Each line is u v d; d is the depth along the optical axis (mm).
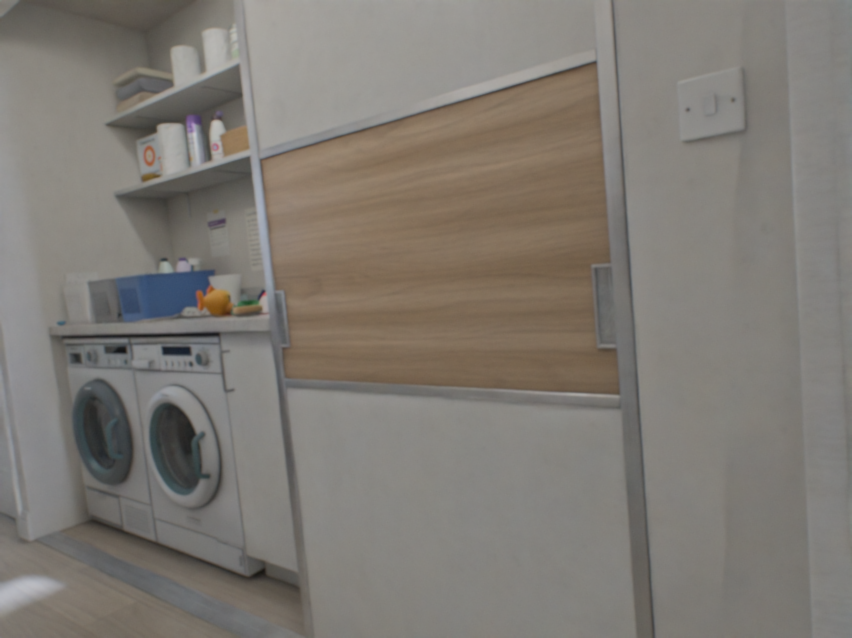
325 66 1365
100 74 3012
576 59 1019
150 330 2272
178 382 2284
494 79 1114
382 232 1324
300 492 1599
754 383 905
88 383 2649
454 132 1184
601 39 988
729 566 958
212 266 3085
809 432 856
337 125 1365
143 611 2035
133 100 2868
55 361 2830
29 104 2769
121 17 3002
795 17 808
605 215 1026
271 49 1463
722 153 894
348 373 1439
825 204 813
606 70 989
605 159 1008
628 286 1010
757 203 875
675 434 984
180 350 2241
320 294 1463
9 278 2694
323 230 1431
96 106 2994
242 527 2151
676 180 936
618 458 1064
